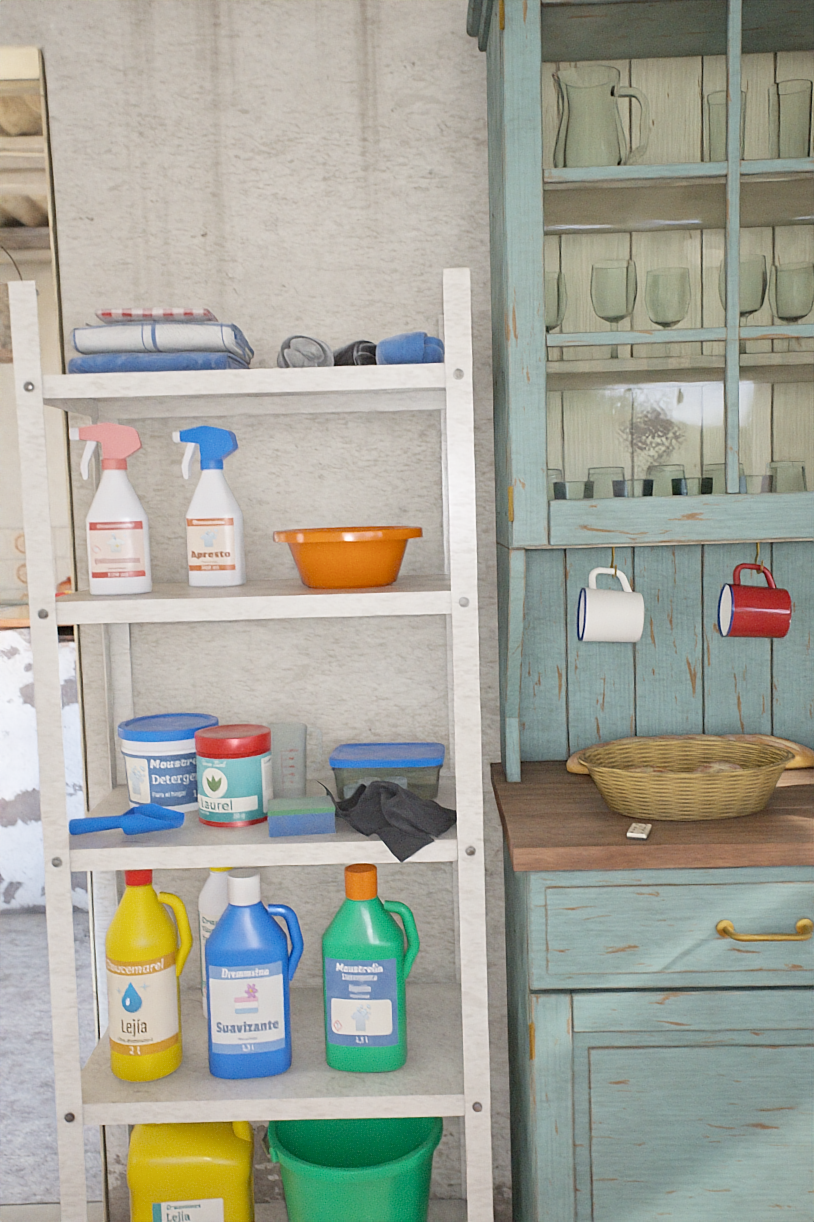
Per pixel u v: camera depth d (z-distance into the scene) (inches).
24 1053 110.77
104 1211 78.80
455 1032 69.58
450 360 58.57
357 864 66.04
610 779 60.94
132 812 64.48
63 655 145.96
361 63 71.71
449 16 71.38
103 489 63.69
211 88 72.00
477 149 72.10
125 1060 64.69
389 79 71.78
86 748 76.22
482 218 72.48
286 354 61.94
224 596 60.79
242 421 73.86
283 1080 64.50
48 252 219.63
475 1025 61.82
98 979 77.43
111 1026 65.16
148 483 74.30
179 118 72.19
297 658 75.18
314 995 75.36
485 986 61.62
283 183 72.46
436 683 75.22
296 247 72.81
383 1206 65.69
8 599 230.38
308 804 63.37
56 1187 88.96
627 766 66.03
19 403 59.09
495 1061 77.52
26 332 58.75
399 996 64.87
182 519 74.48
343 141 72.18
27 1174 90.83
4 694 146.56
